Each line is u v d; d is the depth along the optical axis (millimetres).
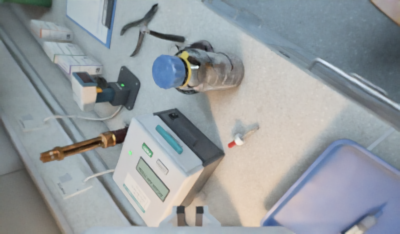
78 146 551
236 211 586
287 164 476
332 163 420
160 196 507
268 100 472
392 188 373
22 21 1211
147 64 676
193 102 597
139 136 511
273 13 1272
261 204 535
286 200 485
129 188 585
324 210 447
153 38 638
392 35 994
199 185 580
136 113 760
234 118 531
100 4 749
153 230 199
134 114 768
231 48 498
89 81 607
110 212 617
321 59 575
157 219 537
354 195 409
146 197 545
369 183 391
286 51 720
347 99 388
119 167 595
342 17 1087
